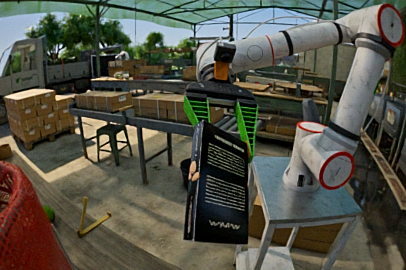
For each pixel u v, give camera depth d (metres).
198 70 0.421
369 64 0.394
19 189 0.126
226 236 0.210
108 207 1.668
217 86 0.381
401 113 2.072
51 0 3.477
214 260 1.208
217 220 0.211
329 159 0.462
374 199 1.611
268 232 0.550
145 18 6.882
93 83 4.730
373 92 0.409
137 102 1.900
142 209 1.684
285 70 6.810
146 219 1.570
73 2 4.046
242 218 0.235
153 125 1.755
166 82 3.534
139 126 1.839
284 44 0.530
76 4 4.348
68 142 3.000
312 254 1.167
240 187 0.253
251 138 0.302
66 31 11.237
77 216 0.447
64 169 2.211
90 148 2.821
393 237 1.083
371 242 1.122
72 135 3.300
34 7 3.344
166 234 1.428
